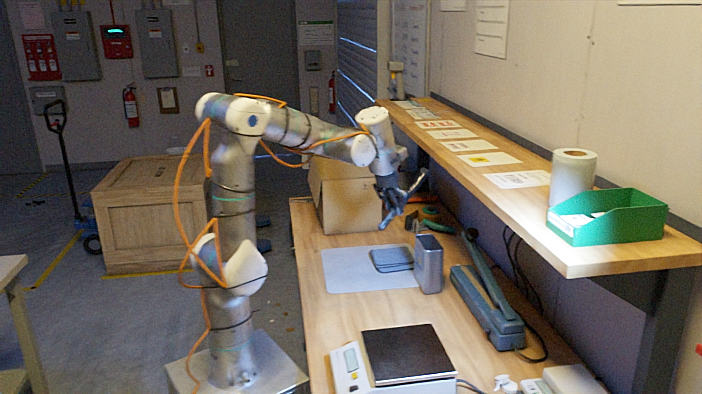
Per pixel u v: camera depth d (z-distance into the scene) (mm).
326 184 2207
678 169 1086
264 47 6420
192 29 6079
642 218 1006
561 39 1487
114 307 3437
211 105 1258
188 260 3906
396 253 2043
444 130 1955
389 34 3593
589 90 1372
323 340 1567
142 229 3791
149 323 3254
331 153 1531
